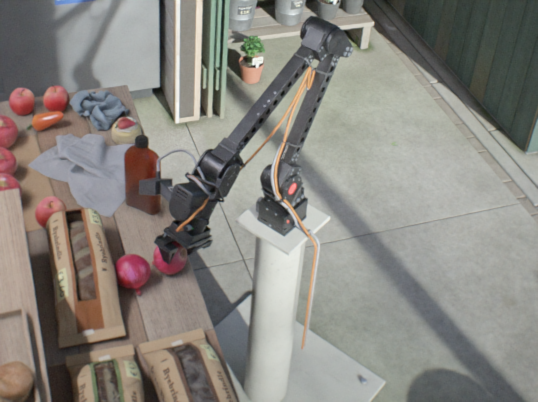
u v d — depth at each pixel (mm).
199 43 3501
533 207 3393
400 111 3866
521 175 3551
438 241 3195
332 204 3329
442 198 3395
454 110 3910
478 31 3898
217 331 2776
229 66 4088
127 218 2055
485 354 2779
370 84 4032
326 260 3081
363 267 3064
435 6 4238
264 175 2091
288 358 2480
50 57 3477
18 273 1647
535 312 2938
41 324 1782
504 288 3021
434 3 4244
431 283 3020
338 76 4072
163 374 1595
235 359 2690
